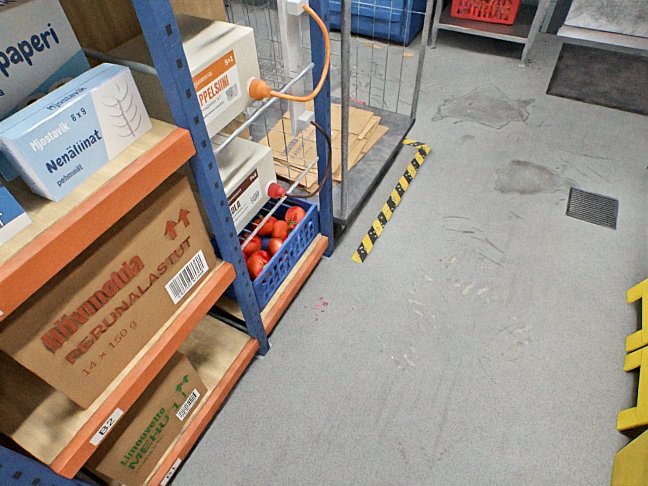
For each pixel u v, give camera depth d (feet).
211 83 2.627
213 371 4.052
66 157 1.927
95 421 2.525
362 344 4.662
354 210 5.219
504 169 6.550
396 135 6.160
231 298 4.541
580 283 5.121
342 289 5.150
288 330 4.799
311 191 5.378
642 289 4.760
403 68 8.735
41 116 1.803
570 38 9.446
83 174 2.039
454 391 4.294
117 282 2.383
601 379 4.338
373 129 6.156
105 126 2.061
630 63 8.599
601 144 6.901
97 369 2.512
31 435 2.478
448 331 4.741
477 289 5.101
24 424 2.520
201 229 2.913
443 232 5.721
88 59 2.635
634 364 4.274
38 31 1.938
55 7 1.964
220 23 2.868
